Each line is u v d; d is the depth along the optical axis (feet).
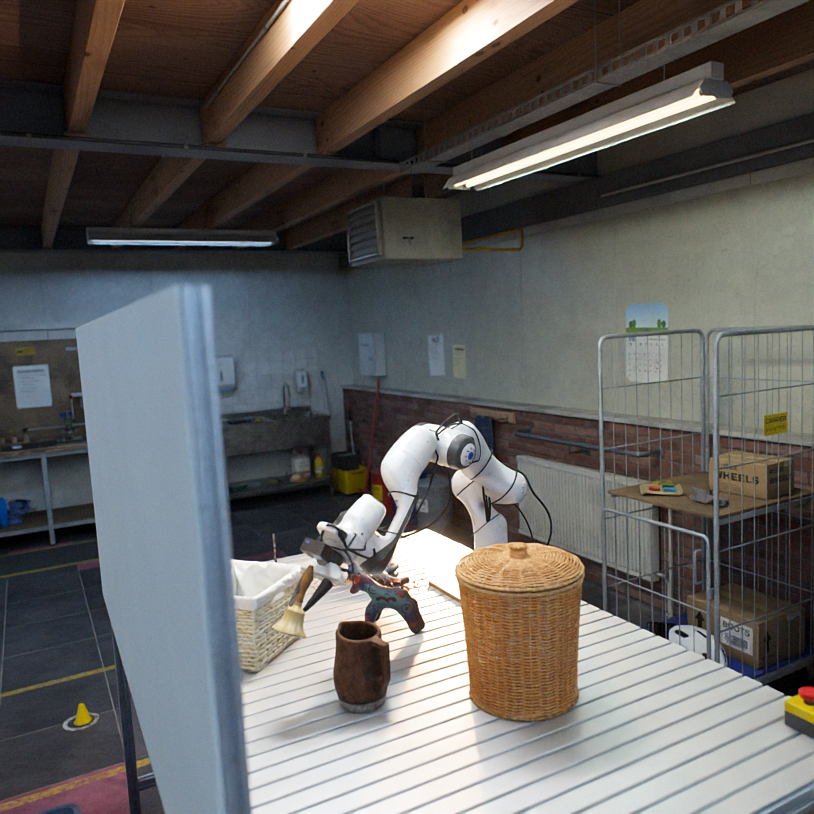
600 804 4.232
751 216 12.261
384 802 4.349
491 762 4.689
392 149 12.980
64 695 12.077
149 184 15.881
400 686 5.743
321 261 26.835
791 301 11.778
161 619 3.601
